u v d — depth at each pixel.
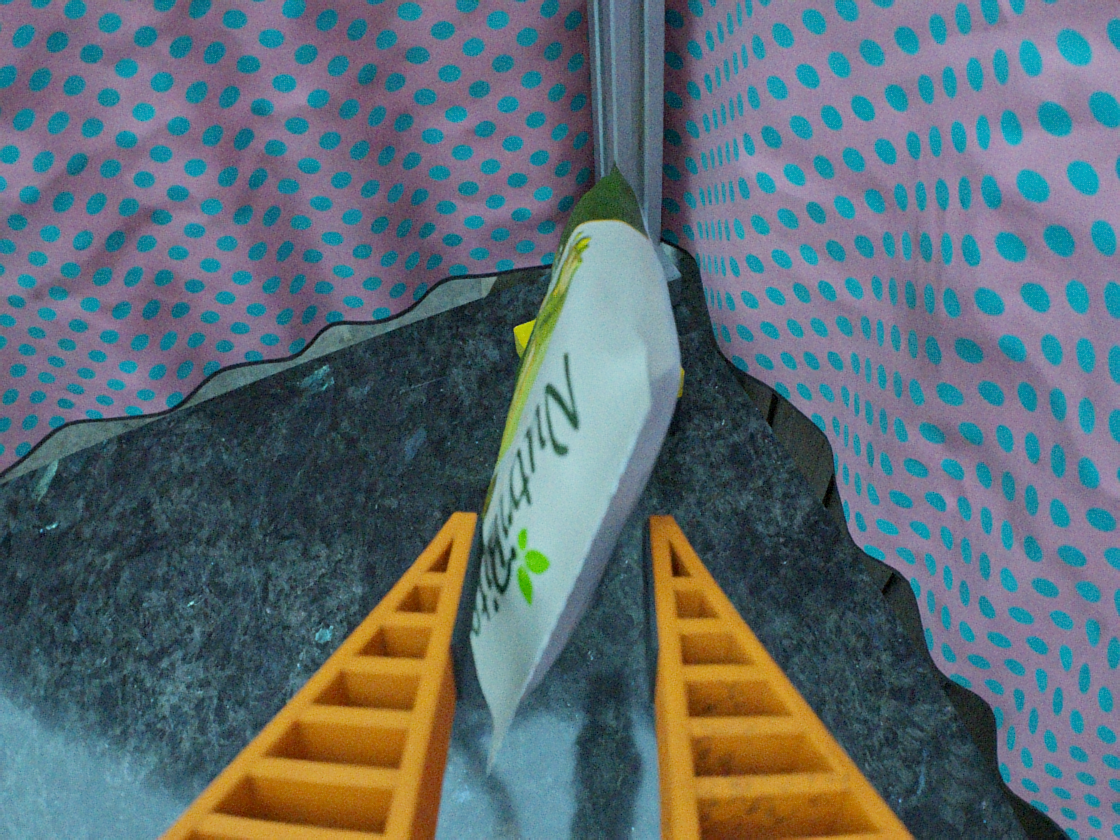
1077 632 0.326
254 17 0.397
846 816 0.107
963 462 0.371
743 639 0.135
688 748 0.114
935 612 0.424
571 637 0.457
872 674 0.434
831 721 0.422
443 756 0.127
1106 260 0.249
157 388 0.534
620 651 0.452
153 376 0.526
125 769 0.420
